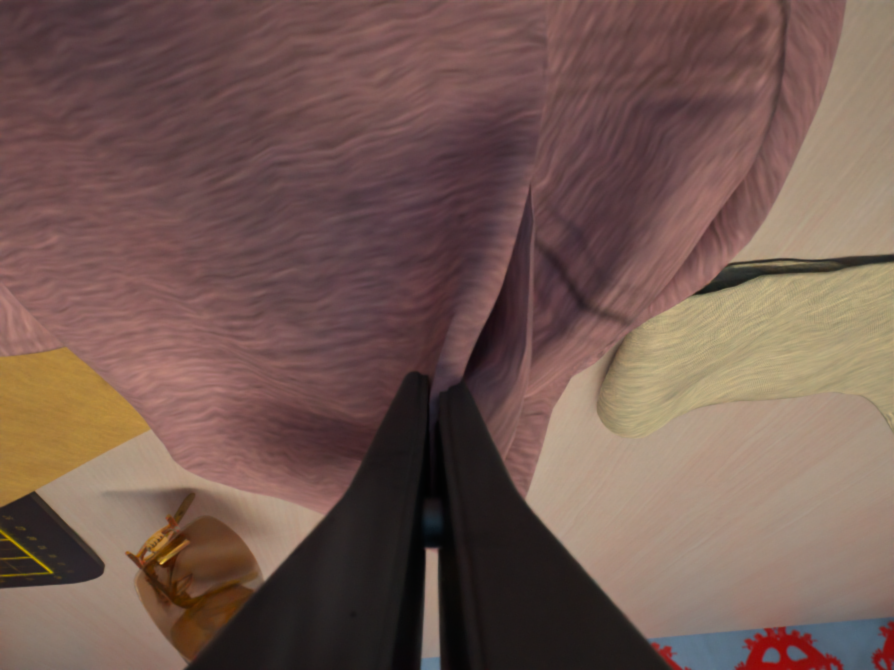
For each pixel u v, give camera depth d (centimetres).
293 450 11.7
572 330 11.0
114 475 25.4
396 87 9.0
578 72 10.4
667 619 62.2
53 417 20.9
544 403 12.3
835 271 18.4
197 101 8.5
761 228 17.2
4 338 13.8
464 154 9.3
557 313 10.9
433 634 57.1
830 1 10.0
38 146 9.3
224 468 13.9
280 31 8.3
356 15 8.3
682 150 10.1
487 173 9.0
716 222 12.1
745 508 36.6
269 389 12.5
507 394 9.2
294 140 9.2
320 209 9.9
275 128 9.0
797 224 17.2
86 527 29.5
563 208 11.0
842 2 10.1
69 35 7.7
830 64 10.7
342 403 11.0
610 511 34.7
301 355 10.8
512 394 9.3
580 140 10.7
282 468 12.0
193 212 9.5
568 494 32.0
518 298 9.2
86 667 54.4
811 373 22.6
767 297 18.5
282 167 9.4
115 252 10.6
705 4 9.2
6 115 9.0
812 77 10.5
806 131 11.3
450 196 9.5
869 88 13.8
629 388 20.6
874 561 50.6
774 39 9.0
